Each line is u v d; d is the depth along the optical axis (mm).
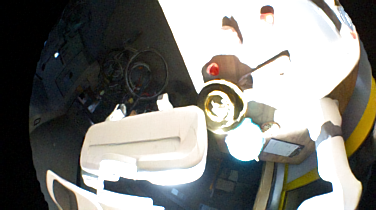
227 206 4972
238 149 368
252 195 4889
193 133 94
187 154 77
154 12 719
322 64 115
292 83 221
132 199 54
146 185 5091
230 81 289
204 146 84
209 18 193
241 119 293
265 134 431
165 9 190
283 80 234
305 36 105
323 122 159
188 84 1523
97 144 79
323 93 162
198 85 407
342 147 72
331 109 137
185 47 292
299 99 239
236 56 256
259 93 314
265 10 120
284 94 263
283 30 134
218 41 241
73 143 1118
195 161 74
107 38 1131
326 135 136
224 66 299
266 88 286
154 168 66
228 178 2952
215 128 323
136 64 1282
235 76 310
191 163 72
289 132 362
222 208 4976
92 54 1775
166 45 1095
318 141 168
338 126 102
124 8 612
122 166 71
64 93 1106
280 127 371
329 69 103
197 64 332
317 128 184
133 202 53
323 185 480
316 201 92
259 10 127
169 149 89
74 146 1101
